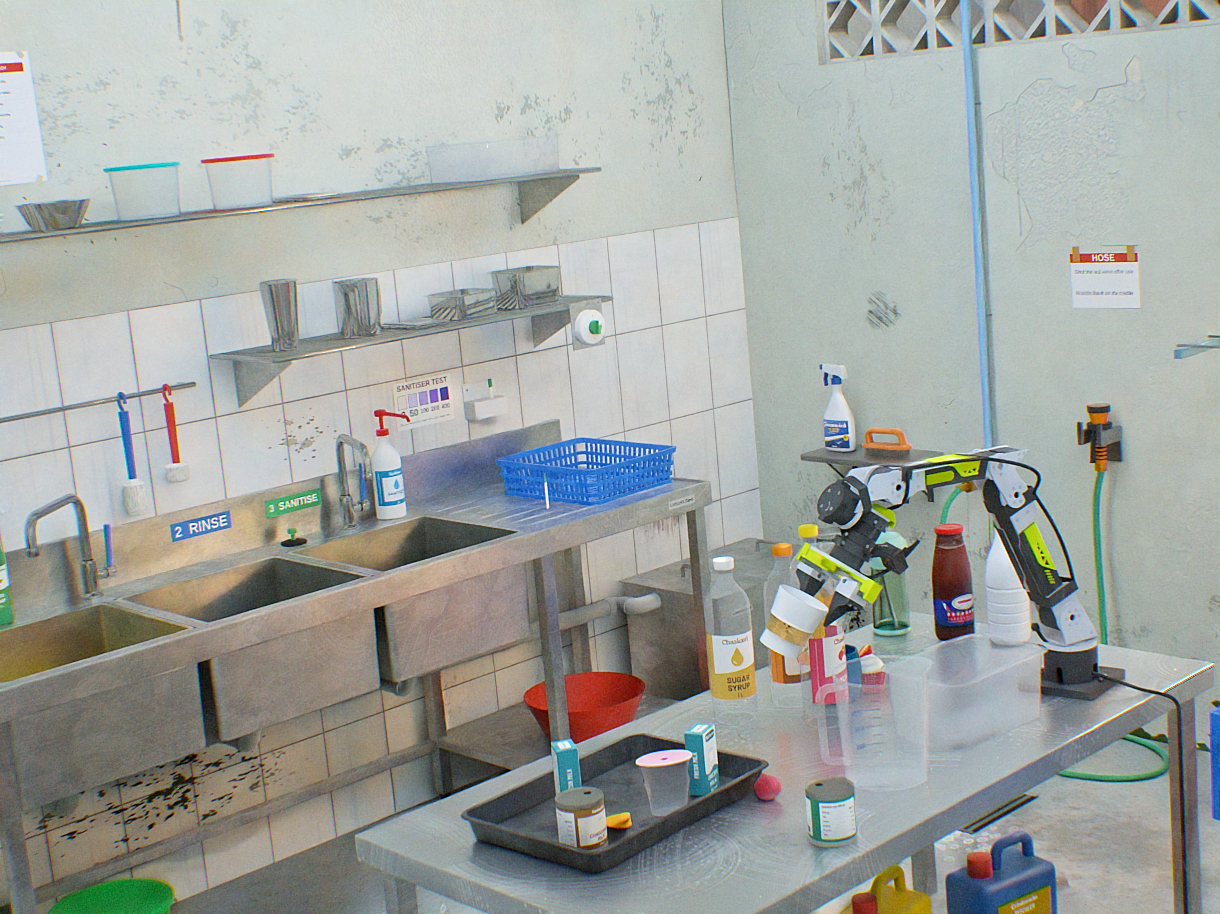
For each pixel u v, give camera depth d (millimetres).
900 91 5311
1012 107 5048
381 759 4950
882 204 5435
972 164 5129
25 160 4184
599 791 2694
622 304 5532
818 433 5791
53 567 4278
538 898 2538
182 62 4447
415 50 4933
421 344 5010
